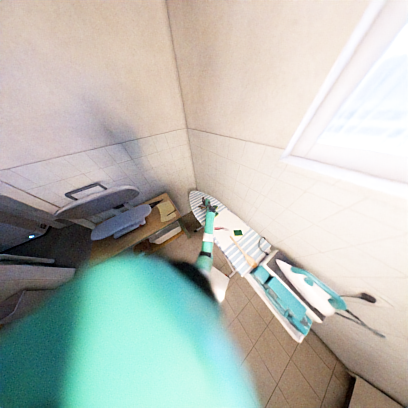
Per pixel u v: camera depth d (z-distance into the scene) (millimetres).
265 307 1098
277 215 652
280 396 771
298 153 484
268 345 932
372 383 686
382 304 428
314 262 599
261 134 501
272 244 836
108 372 50
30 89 517
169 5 565
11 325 1179
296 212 541
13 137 570
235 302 1145
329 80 299
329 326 757
